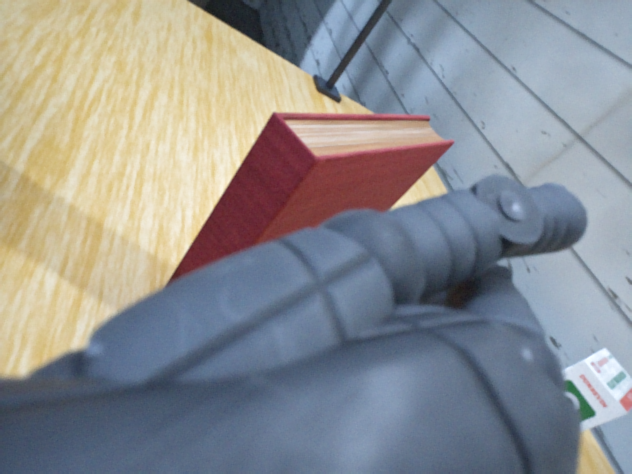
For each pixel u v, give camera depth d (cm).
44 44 43.3
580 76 87.5
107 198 34.9
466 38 121.3
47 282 27.4
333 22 210.2
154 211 37.0
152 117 46.0
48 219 30.4
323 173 15.8
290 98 73.9
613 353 68.0
